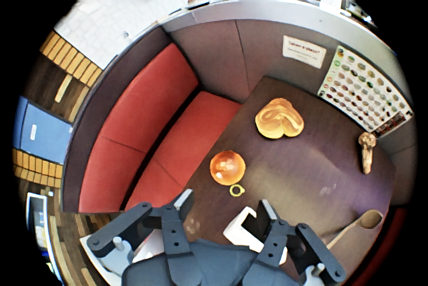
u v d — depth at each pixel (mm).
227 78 614
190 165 719
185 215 98
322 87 264
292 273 183
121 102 455
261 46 300
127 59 365
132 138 608
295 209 258
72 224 669
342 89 202
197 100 862
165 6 1073
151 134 712
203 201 350
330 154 259
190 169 711
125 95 454
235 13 205
